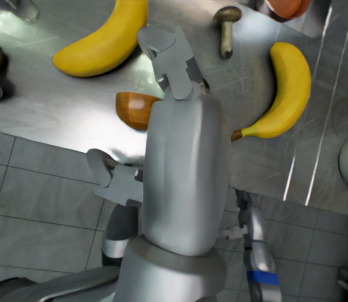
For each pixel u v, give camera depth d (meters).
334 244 1.422
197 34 0.214
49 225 0.995
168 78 0.089
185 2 0.210
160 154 0.073
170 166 0.070
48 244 0.996
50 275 1.003
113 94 0.196
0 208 0.944
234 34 0.224
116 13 0.161
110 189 0.116
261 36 0.232
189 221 0.069
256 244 0.358
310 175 0.254
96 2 0.190
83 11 0.188
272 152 0.240
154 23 0.203
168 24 0.206
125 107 0.151
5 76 0.175
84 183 1.026
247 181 0.233
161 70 0.094
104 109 0.195
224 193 0.101
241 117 0.229
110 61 0.168
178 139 0.070
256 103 0.233
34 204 0.977
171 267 0.067
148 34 0.116
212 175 0.073
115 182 0.116
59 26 0.183
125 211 0.498
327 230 1.404
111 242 0.392
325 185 0.260
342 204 0.268
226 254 1.227
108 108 0.195
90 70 0.168
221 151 0.084
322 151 0.257
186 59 0.088
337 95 0.260
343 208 0.268
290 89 0.204
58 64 0.166
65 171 1.004
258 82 0.233
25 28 0.177
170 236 0.072
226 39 0.205
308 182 0.254
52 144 0.185
